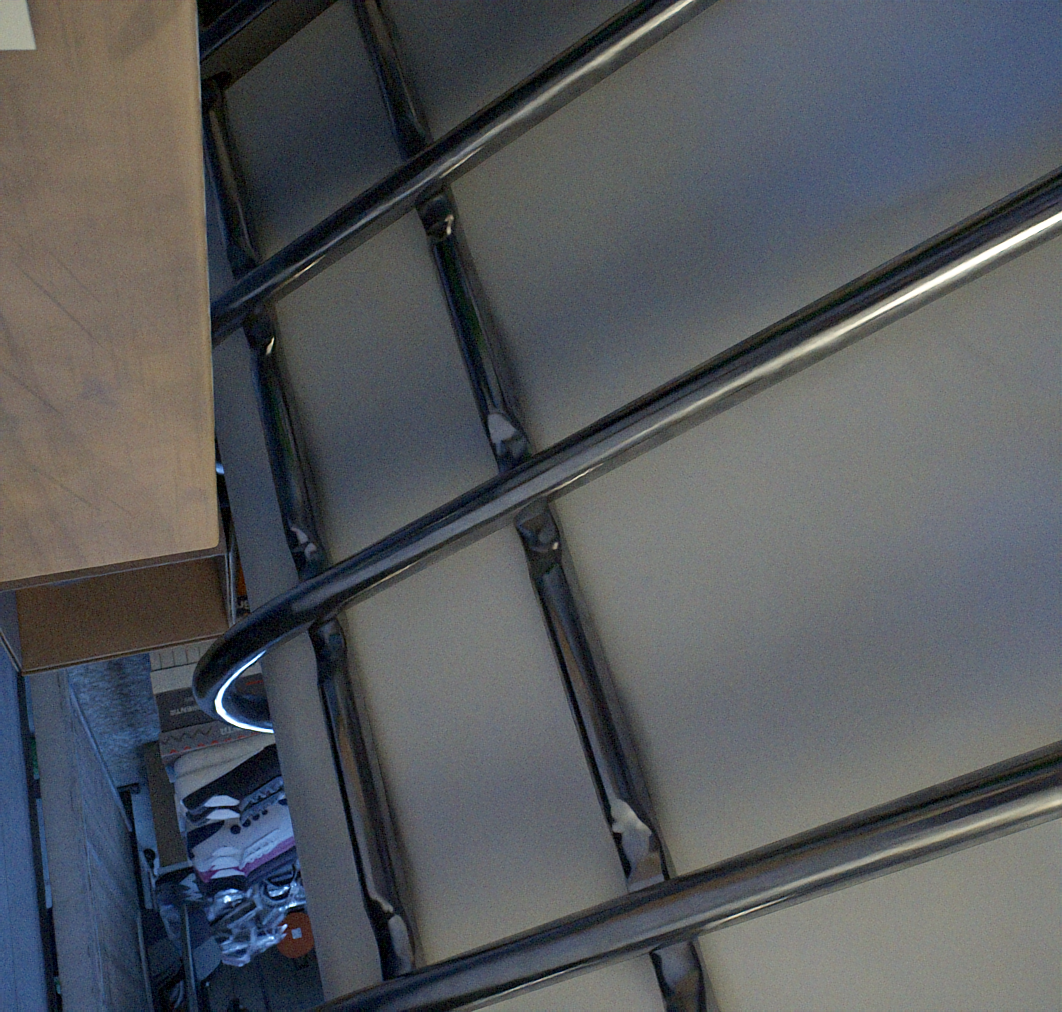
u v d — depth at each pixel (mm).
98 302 309
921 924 439
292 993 7564
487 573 582
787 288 532
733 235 554
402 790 577
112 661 2571
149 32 237
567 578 537
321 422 667
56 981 2195
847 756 468
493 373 584
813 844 433
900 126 522
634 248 582
